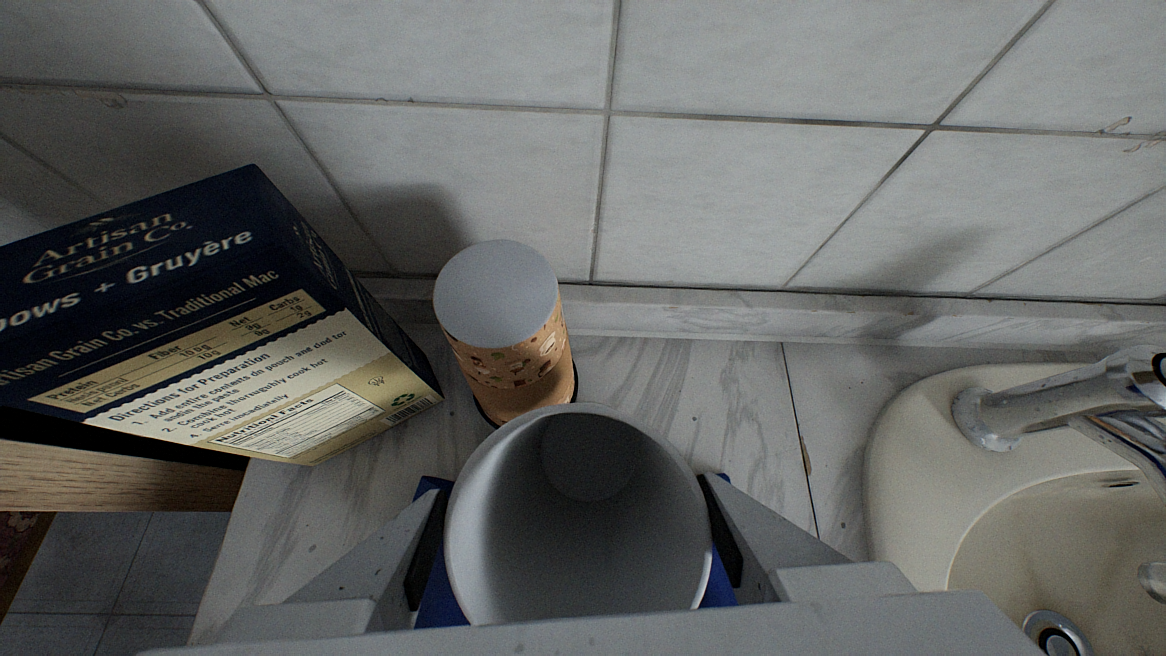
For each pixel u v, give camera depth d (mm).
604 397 338
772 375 350
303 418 238
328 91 181
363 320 202
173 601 968
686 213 249
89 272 135
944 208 241
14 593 963
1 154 218
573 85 177
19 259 137
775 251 283
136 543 1013
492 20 154
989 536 432
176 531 1027
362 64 170
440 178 227
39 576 979
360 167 221
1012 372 348
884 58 164
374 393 258
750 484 314
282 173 226
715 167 216
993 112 184
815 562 95
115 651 926
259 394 200
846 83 173
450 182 230
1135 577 423
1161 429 234
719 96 180
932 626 64
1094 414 252
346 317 189
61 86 182
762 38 158
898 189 228
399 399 284
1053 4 145
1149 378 225
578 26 155
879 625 64
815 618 66
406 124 196
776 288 328
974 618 65
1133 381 228
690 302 320
